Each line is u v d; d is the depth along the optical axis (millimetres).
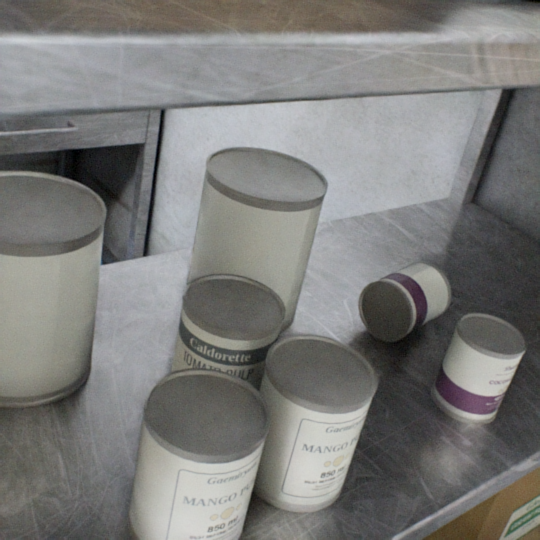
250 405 597
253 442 558
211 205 827
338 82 328
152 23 268
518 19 440
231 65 287
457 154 1396
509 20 430
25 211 678
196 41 273
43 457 667
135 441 706
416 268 950
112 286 915
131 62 260
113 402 744
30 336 675
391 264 1109
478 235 1258
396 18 368
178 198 2170
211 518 575
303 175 875
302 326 924
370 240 1162
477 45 376
